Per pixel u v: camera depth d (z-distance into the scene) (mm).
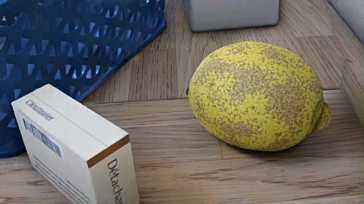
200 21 457
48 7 302
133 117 347
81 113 258
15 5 271
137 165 300
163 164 300
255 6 454
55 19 313
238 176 285
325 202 260
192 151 309
